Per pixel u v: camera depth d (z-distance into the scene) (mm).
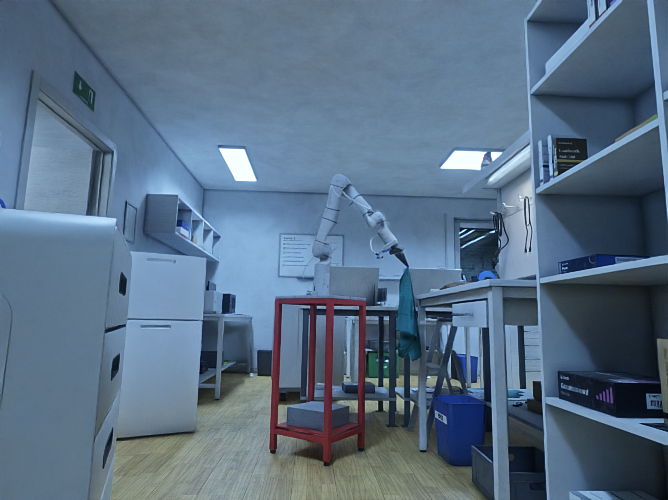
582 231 1658
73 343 588
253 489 2046
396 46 3188
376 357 6577
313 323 2986
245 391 4798
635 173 1425
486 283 1708
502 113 4170
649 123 1111
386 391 3645
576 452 1538
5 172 2431
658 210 1605
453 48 3198
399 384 5577
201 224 5576
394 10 2820
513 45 3149
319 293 2746
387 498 1973
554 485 1519
